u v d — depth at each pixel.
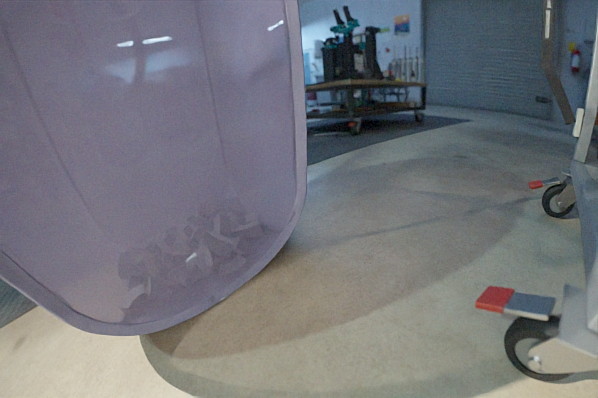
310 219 0.459
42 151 0.076
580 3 2.063
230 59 0.171
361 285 0.308
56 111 0.076
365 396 0.190
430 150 0.910
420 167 0.716
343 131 1.395
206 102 0.173
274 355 0.222
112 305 0.156
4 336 0.155
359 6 4.154
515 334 0.181
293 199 0.320
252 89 0.204
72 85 0.078
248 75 0.193
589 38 2.239
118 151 0.126
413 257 0.353
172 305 0.222
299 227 0.435
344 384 0.199
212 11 0.134
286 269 0.336
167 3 0.103
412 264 0.340
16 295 0.232
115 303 0.159
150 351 0.204
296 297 0.291
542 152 0.999
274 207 0.301
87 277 0.129
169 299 0.216
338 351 0.229
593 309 0.118
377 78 1.409
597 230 0.166
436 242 0.383
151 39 0.108
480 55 3.500
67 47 0.065
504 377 0.195
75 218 0.111
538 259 0.337
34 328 0.184
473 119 2.116
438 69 4.101
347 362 0.219
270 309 0.274
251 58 0.187
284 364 0.214
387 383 0.200
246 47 0.177
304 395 0.189
